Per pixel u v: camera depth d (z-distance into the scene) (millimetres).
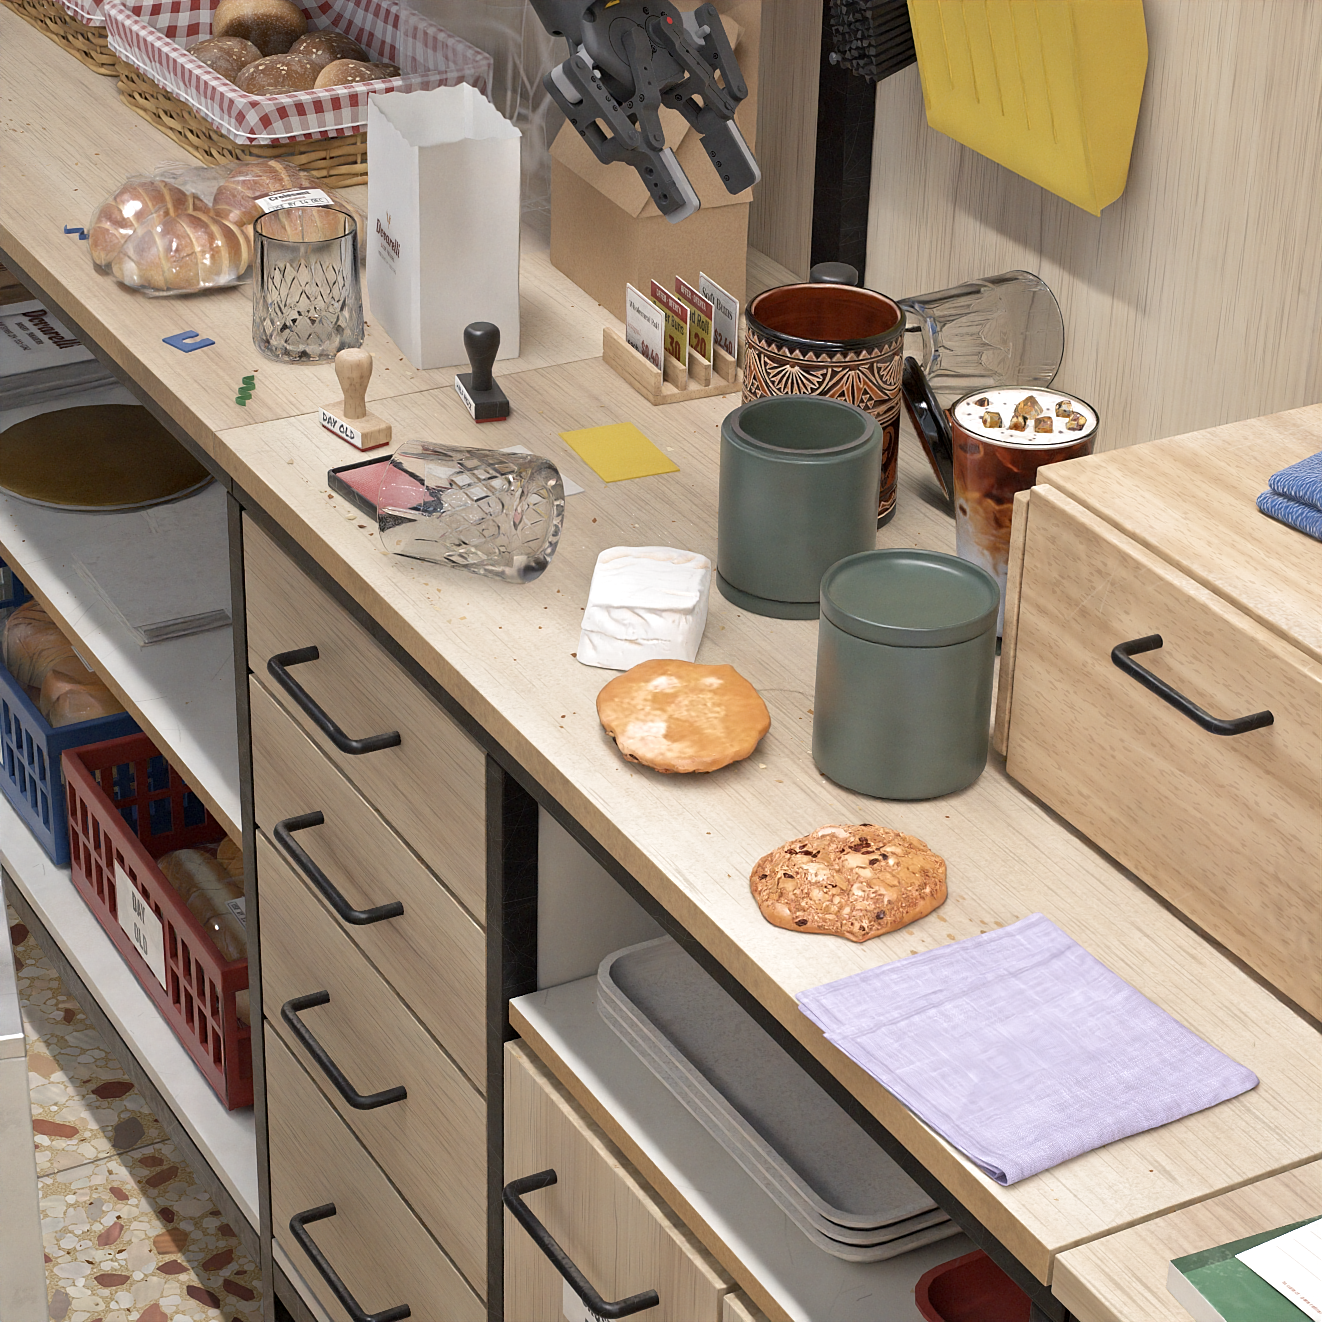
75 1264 2805
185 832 2999
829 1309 1735
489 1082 2037
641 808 1770
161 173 2481
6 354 3097
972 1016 1591
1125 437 2148
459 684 1908
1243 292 2003
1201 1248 1442
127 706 2590
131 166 2667
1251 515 1681
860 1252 1744
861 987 1616
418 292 2274
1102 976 1622
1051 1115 1520
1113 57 2008
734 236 2380
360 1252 2339
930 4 2132
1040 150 2089
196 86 2622
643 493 2129
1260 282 1986
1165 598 1626
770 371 2032
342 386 2175
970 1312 1731
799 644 1946
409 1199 2220
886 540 2075
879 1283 1756
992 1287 1746
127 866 2785
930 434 2062
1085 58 1997
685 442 2203
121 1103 3014
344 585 2041
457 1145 2113
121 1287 2779
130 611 2671
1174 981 1632
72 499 2872
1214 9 1969
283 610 2188
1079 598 1695
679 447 2196
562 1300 2007
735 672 1856
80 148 2703
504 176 2258
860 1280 1758
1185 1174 1490
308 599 2140
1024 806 1782
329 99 2579
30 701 2979
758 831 1752
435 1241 2195
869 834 1716
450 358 2306
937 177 2283
